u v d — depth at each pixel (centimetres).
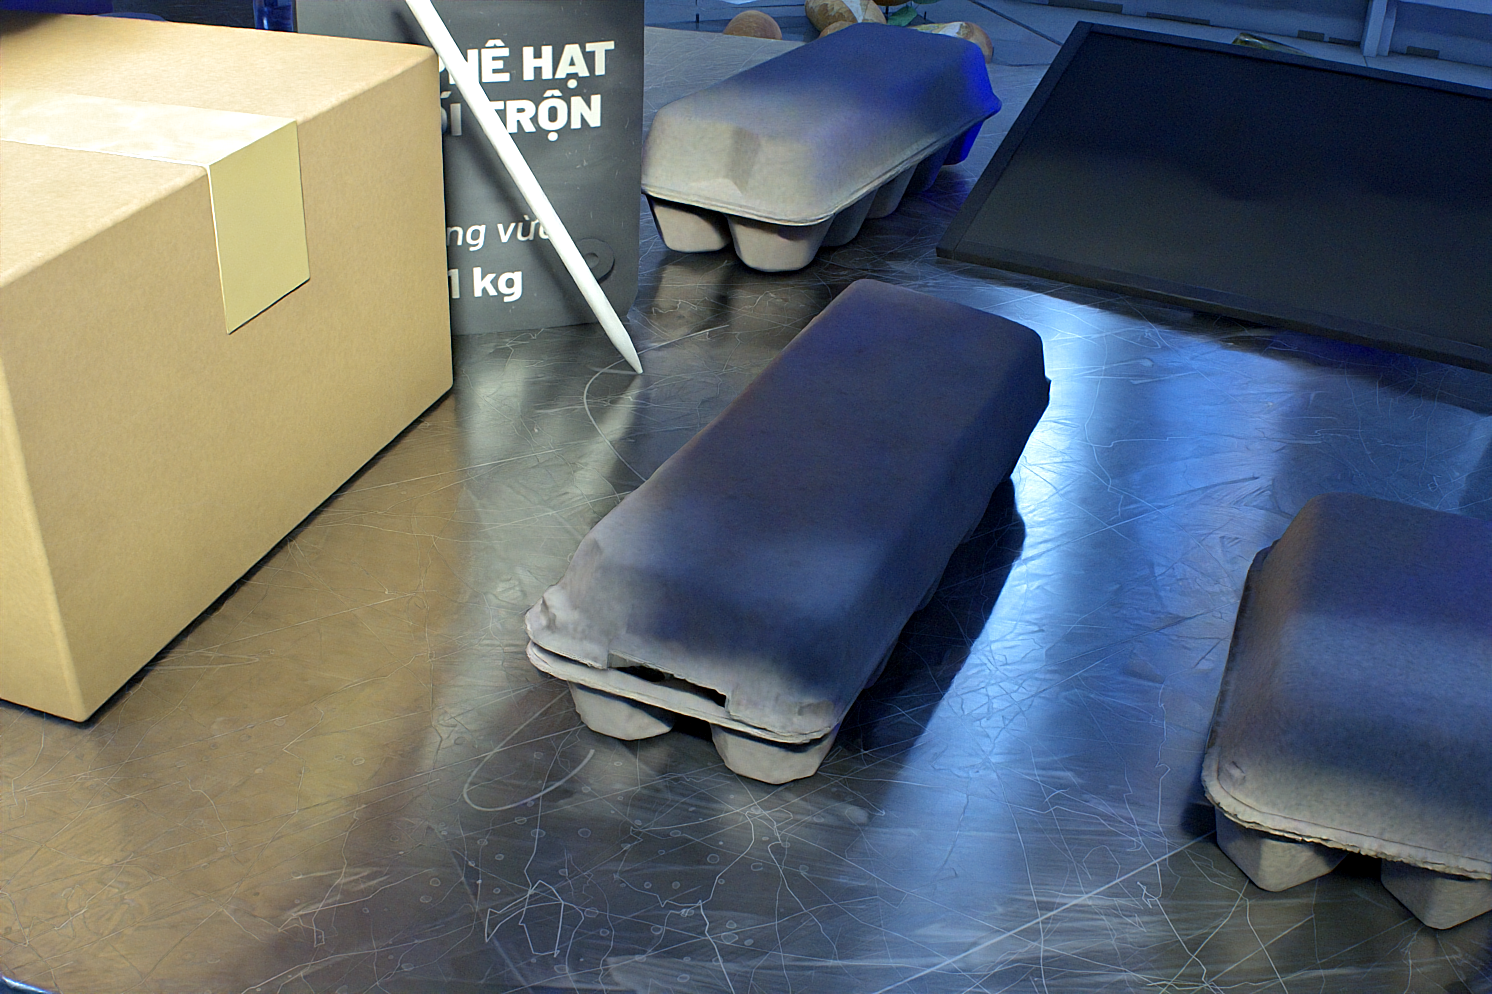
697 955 40.3
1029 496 60.9
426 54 57.8
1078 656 52.1
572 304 71.2
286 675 49.5
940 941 41.0
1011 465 60.6
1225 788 40.9
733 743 45.1
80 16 62.0
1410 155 79.5
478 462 61.4
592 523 58.0
